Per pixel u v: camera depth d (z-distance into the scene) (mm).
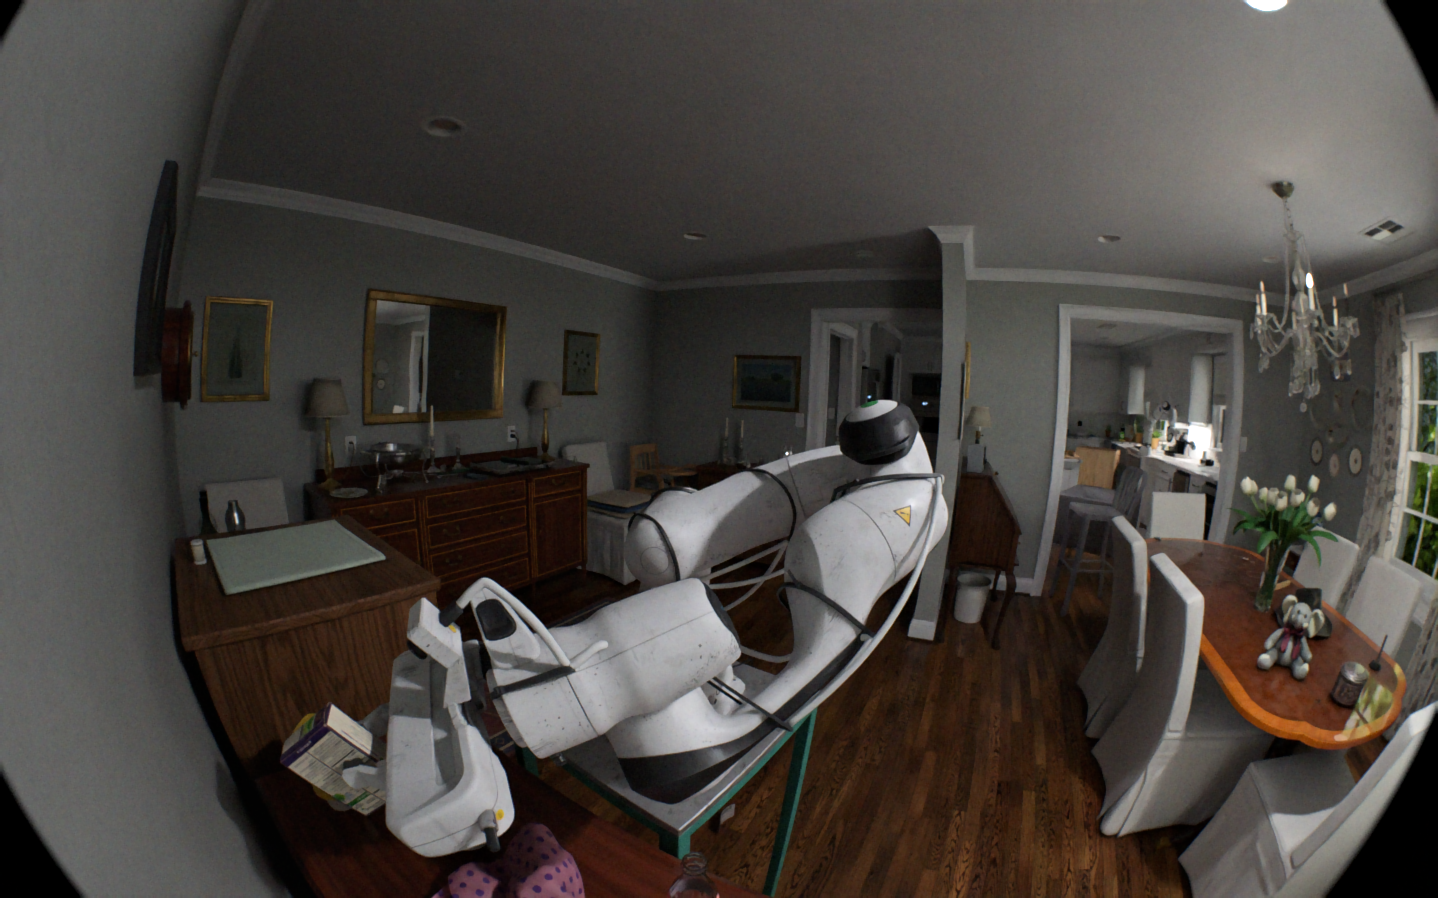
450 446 2917
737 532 650
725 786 552
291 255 1889
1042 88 1023
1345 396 1175
